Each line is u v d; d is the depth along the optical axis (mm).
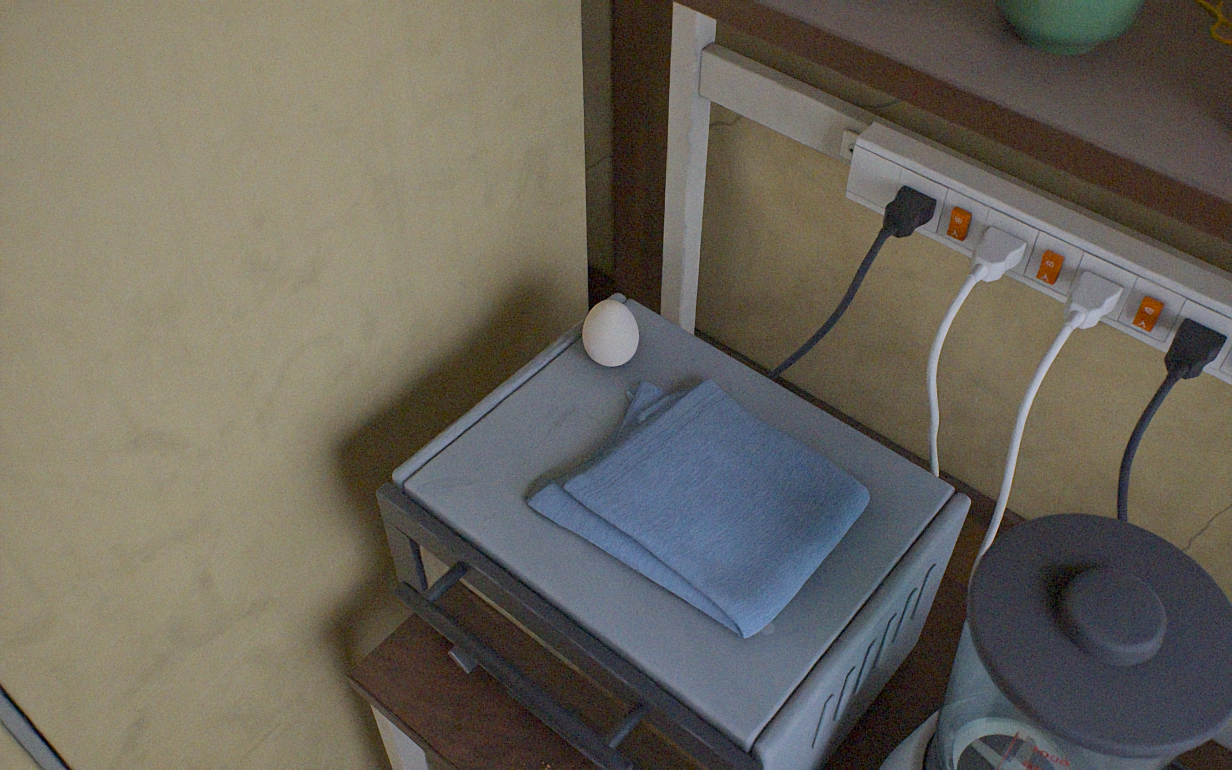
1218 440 860
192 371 810
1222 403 838
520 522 825
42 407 724
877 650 840
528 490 844
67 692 871
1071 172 528
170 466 839
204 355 811
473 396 1116
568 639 774
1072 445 957
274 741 1142
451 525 832
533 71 943
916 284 965
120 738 949
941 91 548
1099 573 614
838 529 804
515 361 1145
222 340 818
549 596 790
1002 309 921
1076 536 647
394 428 1038
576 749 950
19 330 684
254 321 833
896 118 879
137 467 814
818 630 771
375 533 1099
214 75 703
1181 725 573
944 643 1021
